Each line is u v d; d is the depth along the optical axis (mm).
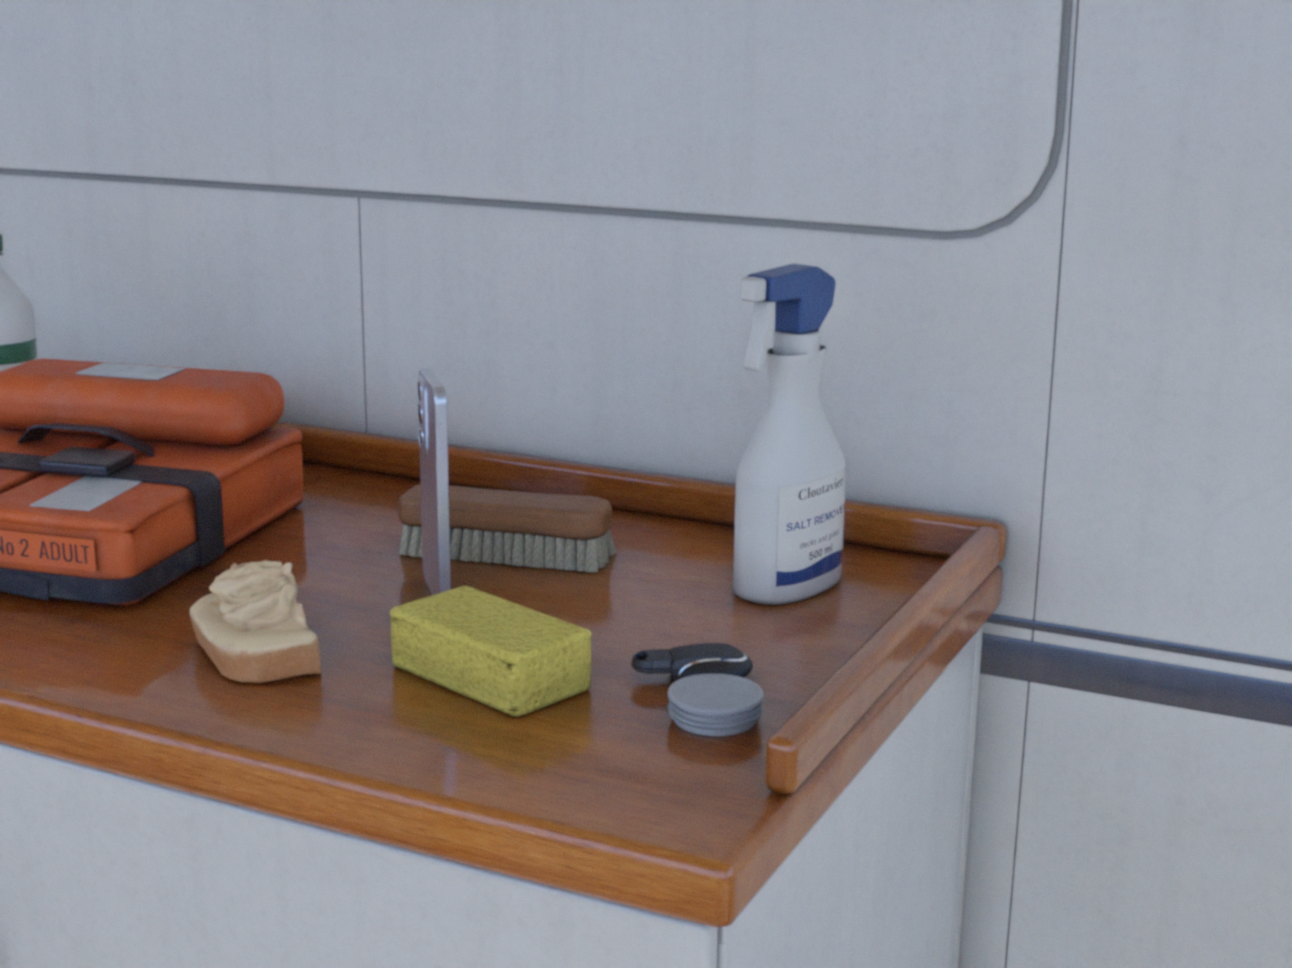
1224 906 1394
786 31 1368
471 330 1569
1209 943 1407
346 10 1537
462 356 1580
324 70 1562
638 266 1481
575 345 1527
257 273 1658
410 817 994
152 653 1190
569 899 974
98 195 1720
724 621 1263
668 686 1146
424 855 1014
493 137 1505
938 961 1436
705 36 1398
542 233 1514
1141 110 1272
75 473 1357
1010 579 1406
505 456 1565
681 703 1071
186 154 1652
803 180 1393
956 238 1354
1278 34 1218
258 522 1453
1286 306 1262
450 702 1116
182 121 1645
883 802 1216
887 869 1249
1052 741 1424
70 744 1102
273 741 1055
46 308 1786
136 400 1443
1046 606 1398
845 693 1055
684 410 1496
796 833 999
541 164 1491
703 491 1483
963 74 1317
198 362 1716
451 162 1529
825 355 1428
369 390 1634
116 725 1083
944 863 1408
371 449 1622
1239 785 1364
